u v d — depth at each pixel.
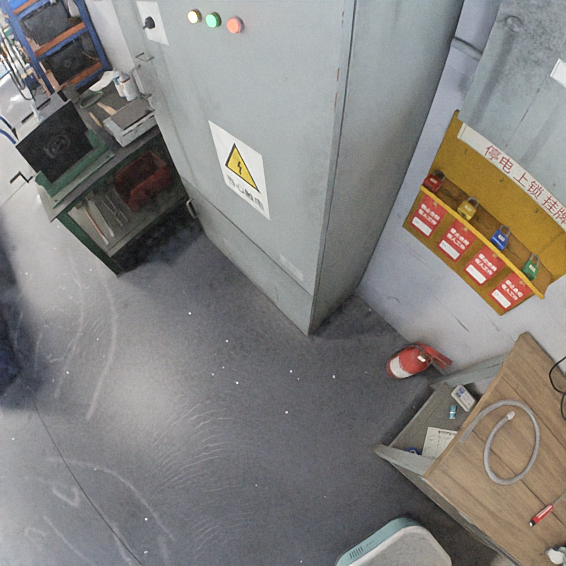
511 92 0.342
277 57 0.375
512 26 0.240
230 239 1.373
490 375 1.001
